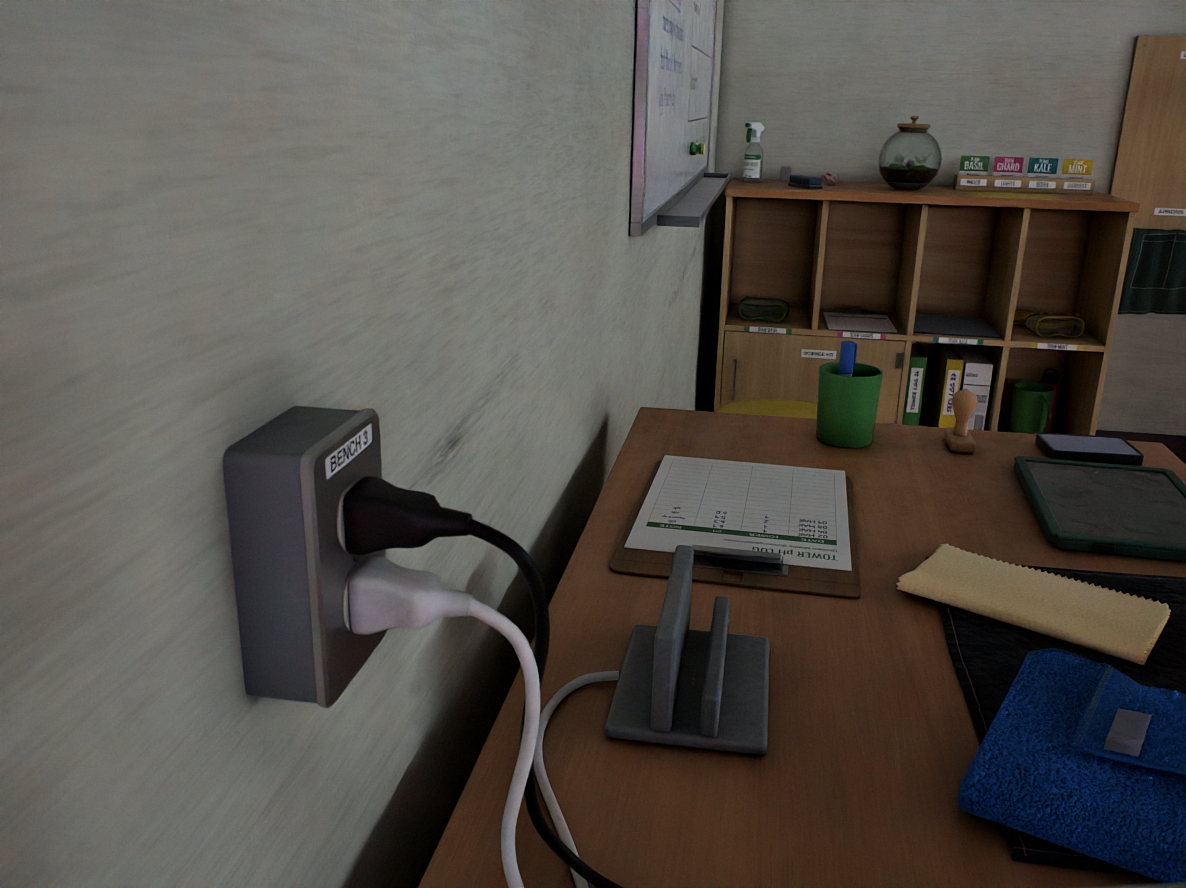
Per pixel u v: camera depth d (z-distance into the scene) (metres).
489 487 0.840
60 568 0.323
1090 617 0.865
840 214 3.523
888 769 0.679
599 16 1.174
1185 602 0.911
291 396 0.473
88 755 0.344
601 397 1.399
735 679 0.758
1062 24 3.259
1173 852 0.569
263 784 0.474
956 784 0.666
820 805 0.643
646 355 1.902
